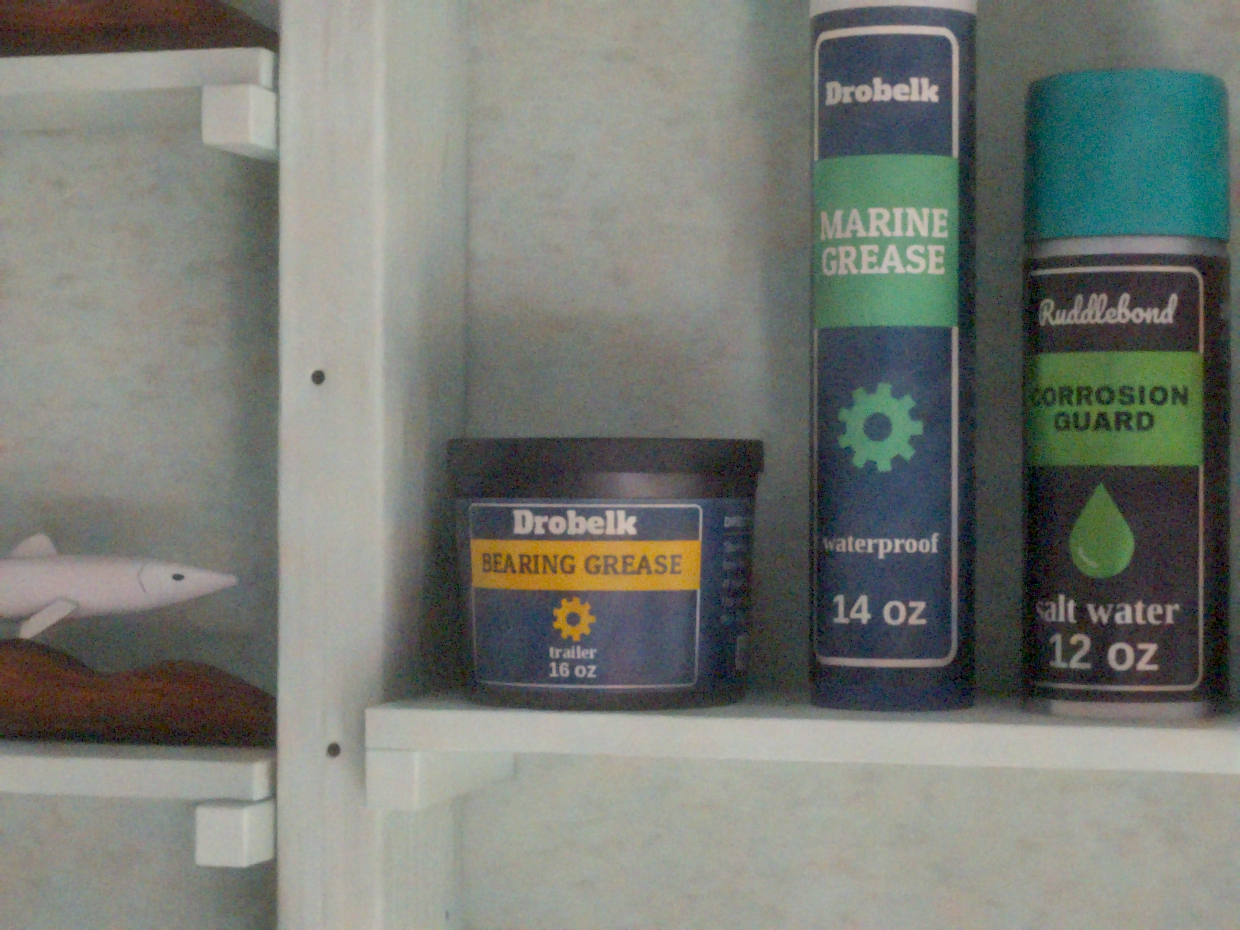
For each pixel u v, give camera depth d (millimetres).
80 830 1061
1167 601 879
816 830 987
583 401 1011
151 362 1055
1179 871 954
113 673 1006
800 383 990
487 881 1019
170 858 1052
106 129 1060
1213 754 844
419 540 972
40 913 1066
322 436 942
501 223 1019
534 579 905
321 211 942
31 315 1068
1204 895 952
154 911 1053
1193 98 883
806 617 989
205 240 1049
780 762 991
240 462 1045
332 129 942
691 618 910
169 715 986
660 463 900
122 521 1058
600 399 1009
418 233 971
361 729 937
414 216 967
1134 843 958
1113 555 879
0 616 1020
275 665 1041
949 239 909
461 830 1015
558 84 1014
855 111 908
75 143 1063
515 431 1017
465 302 1019
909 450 904
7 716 1003
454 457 930
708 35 999
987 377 973
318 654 942
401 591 955
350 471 939
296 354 944
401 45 955
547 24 1015
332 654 940
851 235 909
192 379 1050
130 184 1057
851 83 909
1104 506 880
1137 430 878
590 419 1010
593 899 1009
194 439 1050
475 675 926
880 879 981
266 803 943
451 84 1004
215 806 930
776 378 992
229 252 1047
